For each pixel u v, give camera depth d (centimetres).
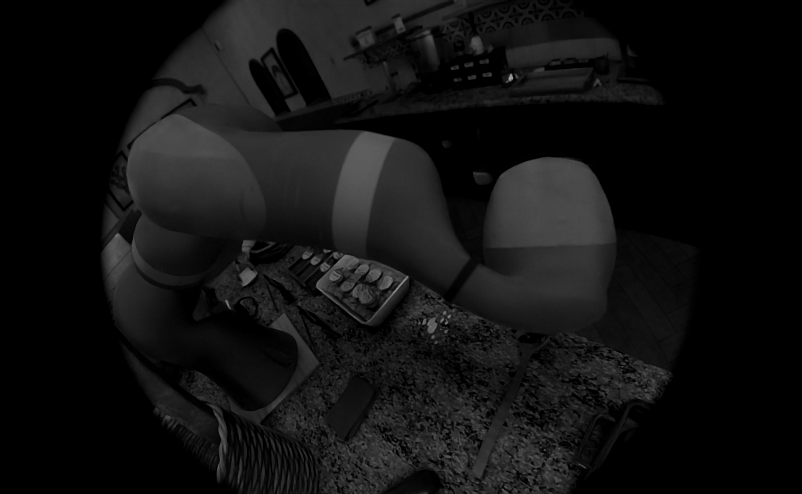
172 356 46.9
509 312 22.0
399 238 23.1
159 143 20.2
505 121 164.6
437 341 60.8
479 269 21.3
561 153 131.0
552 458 37.4
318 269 94.5
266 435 43.6
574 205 21.0
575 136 141.4
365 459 47.8
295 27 311.4
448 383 53.1
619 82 118.5
